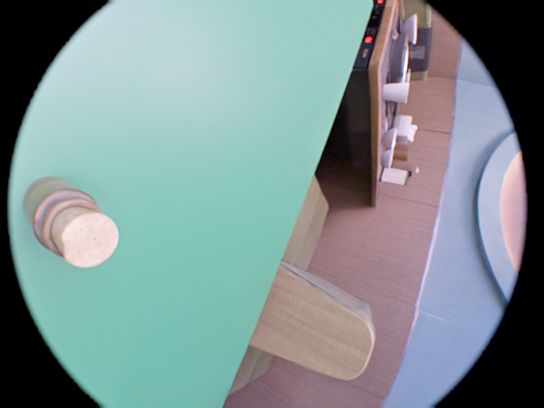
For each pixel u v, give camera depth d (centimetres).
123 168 15.9
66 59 10.7
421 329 127.8
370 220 170.7
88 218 8.5
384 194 173.2
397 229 160.5
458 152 161.6
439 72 183.0
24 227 11.1
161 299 21.8
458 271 136.2
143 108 16.0
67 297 14.1
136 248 18.3
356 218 175.5
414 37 98.9
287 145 36.3
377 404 119.8
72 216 8.3
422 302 139.2
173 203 20.5
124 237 17.2
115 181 15.6
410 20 95.8
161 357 23.4
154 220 19.2
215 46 19.8
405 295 143.5
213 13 18.5
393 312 136.4
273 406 142.3
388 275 152.3
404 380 120.8
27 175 10.8
